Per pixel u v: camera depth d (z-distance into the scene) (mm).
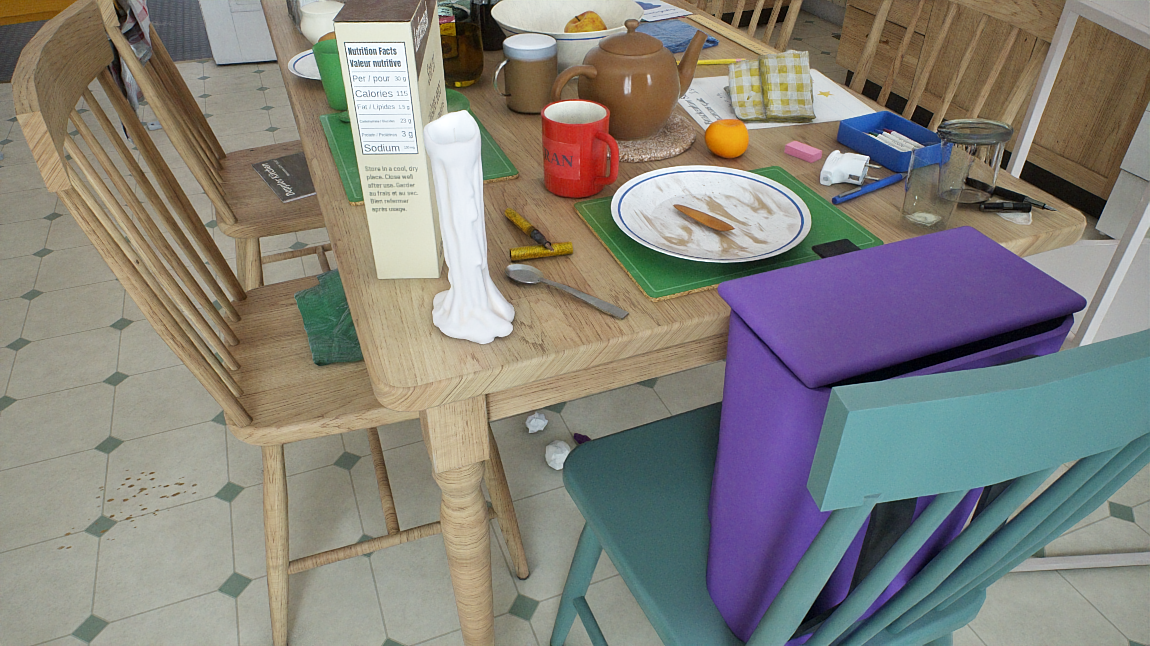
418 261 813
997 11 1285
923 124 3051
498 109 1200
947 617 847
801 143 1077
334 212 939
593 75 1029
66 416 1734
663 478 1002
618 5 1361
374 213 778
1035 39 2455
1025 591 1391
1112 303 1202
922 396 427
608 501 971
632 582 886
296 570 1229
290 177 1666
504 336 747
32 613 1346
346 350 1199
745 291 656
